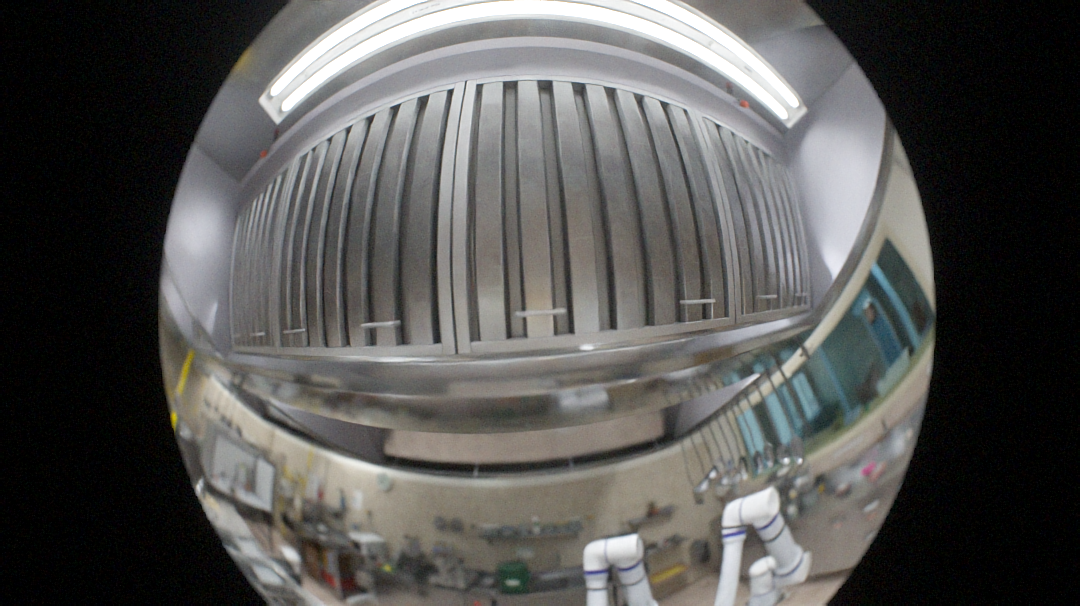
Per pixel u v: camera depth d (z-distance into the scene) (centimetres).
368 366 27.1
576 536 203.6
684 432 111.2
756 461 54.8
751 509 41.2
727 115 32.9
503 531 210.9
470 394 26.9
